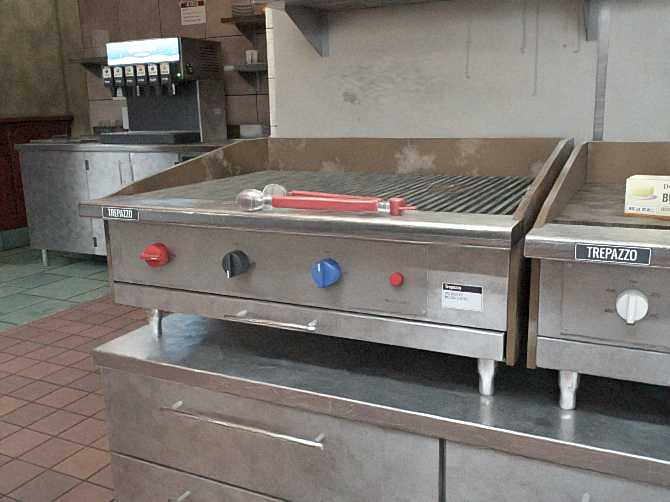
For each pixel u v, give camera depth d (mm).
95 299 3914
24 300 3930
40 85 5583
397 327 1137
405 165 1781
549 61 1697
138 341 1473
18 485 1971
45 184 4522
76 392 2618
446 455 1102
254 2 1746
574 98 1689
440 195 1329
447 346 1101
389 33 1873
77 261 4930
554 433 1020
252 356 1368
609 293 969
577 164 1391
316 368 1297
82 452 2154
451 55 1807
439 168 1740
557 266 998
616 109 1650
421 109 1877
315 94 2019
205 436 1346
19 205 5471
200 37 4589
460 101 1822
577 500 1014
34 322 3511
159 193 1470
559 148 1395
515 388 1184
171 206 1248
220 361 1345
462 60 1796
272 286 1242
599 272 969
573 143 1588
